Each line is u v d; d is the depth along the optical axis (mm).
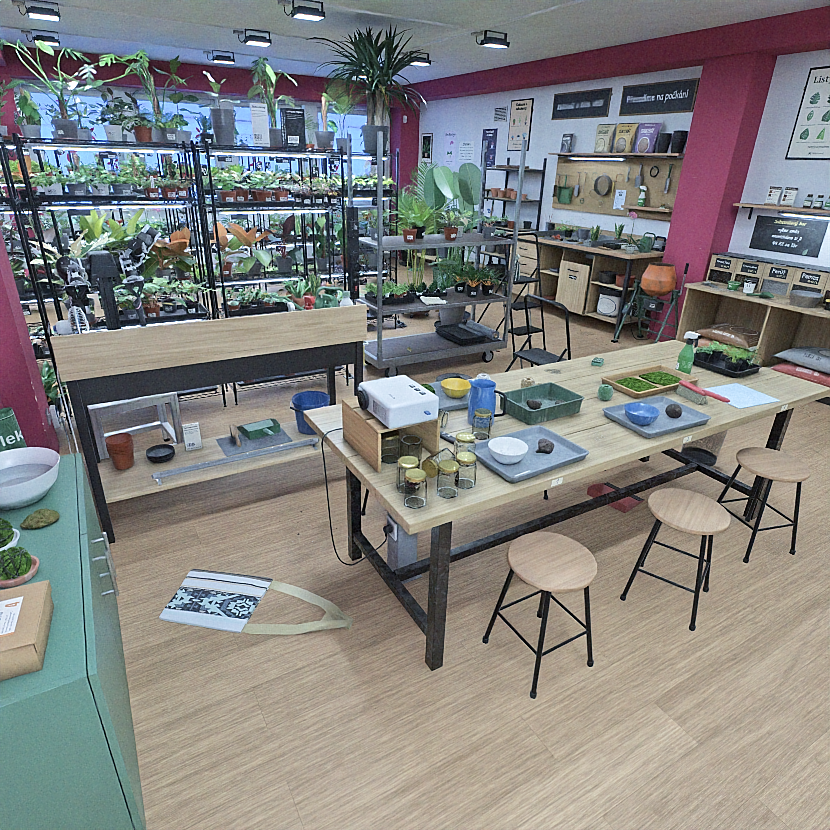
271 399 4326
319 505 3026
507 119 7854
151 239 2881
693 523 2177
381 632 2226
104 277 2904
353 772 1715
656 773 1738
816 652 2194
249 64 7700
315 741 1803
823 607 2422
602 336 6182
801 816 1634
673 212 5631
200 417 3995
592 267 6231
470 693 1981
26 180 3096
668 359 3076
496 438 2008
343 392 4496
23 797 1198
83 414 2402
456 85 8140
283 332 2702
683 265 5645
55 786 1228
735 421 2365
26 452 1825
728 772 1747
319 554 2652
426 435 2009
